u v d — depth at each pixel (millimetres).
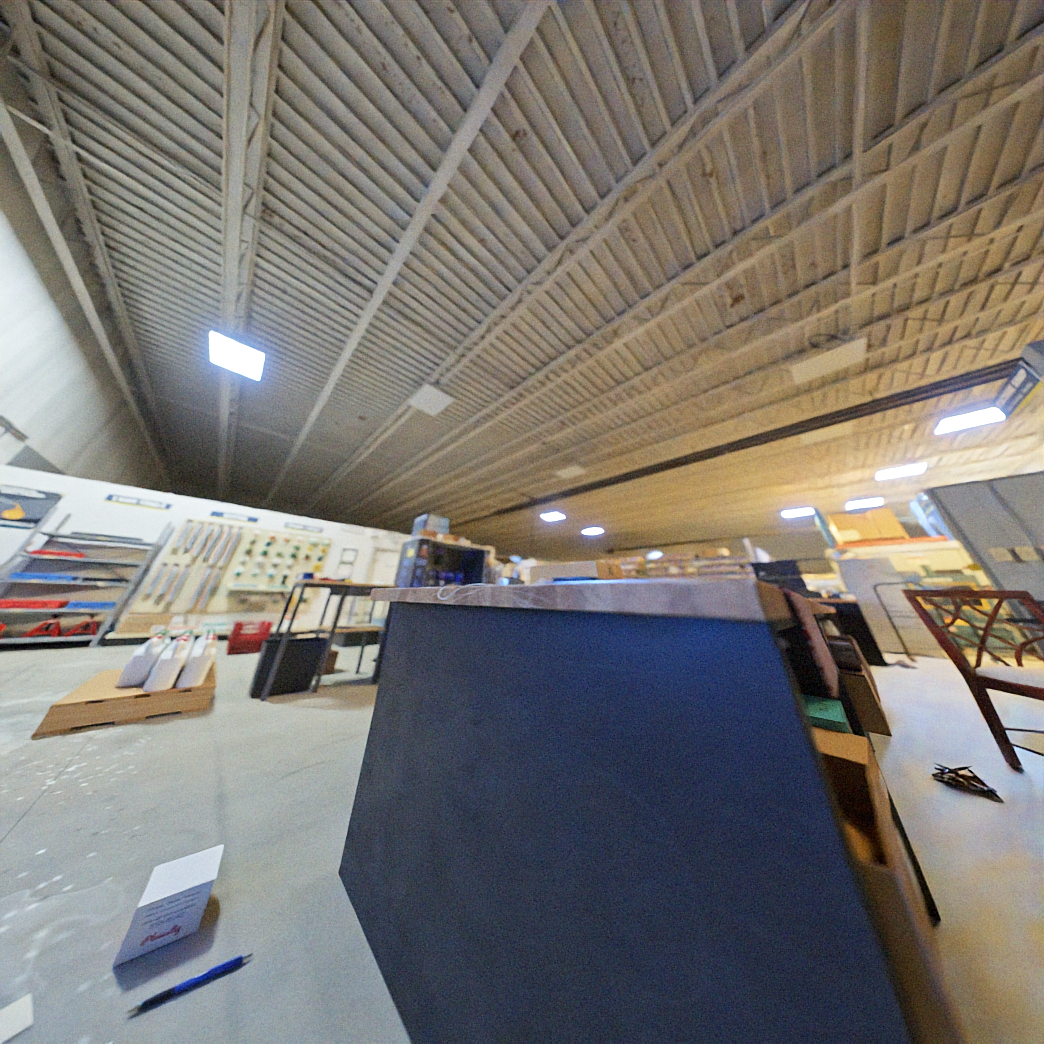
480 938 385
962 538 2773
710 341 3794
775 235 2500
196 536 4016
